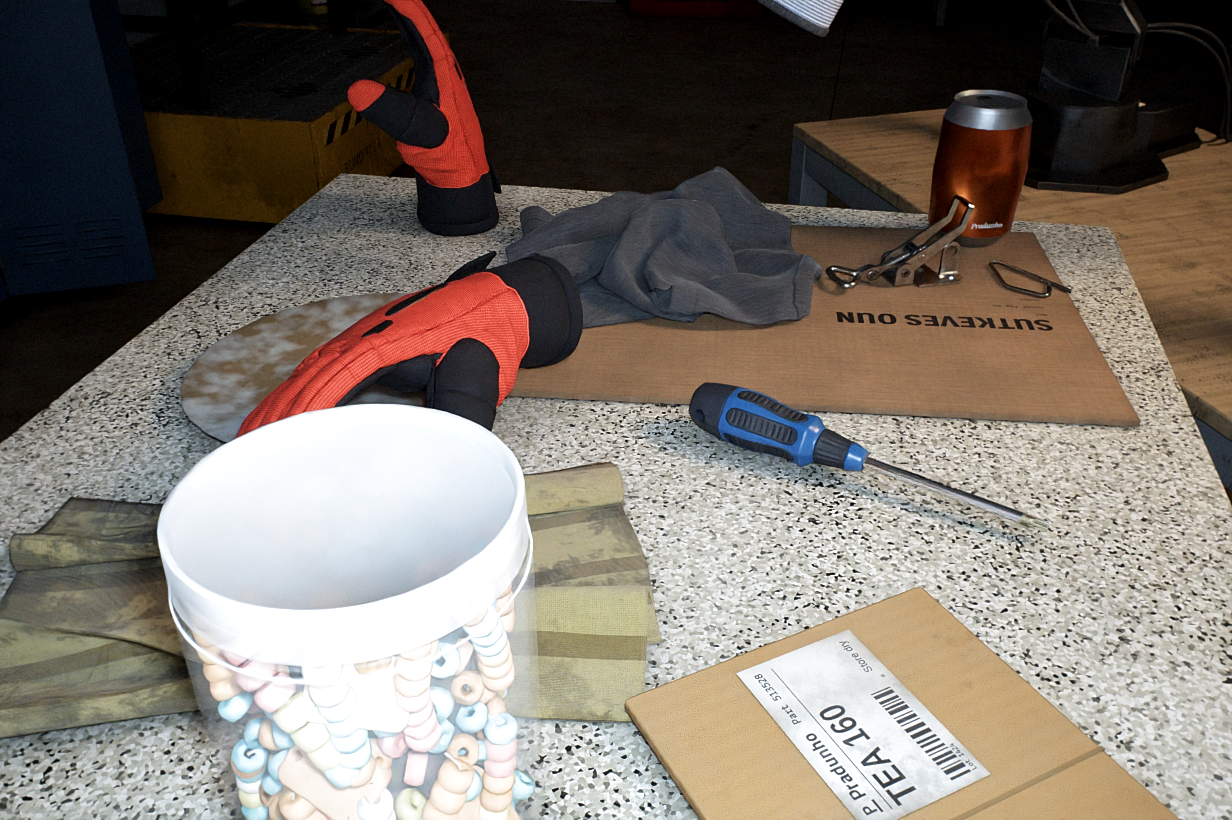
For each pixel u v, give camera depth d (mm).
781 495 613
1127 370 730
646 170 3282
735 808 422
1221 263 1058
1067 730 454
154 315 2479
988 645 511
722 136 3554
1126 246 1095
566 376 718
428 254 902
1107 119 1219
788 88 4027
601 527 586
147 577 555
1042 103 1242
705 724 456
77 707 458
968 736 452
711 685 474
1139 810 422
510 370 608
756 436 632
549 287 650
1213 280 1025
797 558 566
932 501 607
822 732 452
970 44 4565
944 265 841
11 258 2338
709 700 467
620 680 489
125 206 2347
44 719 457
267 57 3263
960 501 591
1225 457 832
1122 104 1223
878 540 578
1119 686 489
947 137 858
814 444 620
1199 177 1260
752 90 4008
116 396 710
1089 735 465
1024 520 574
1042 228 939
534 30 4845
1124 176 1239
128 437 669
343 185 1041
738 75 4185
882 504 605
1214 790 441
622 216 865
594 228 854
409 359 578
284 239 930
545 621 507
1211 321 955
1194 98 1338
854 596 541
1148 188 1232
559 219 848
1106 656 505
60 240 2348
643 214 810
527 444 659
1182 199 1202
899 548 572
